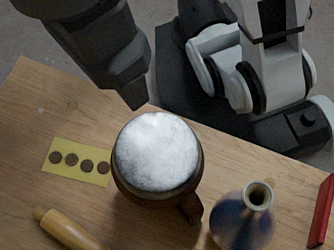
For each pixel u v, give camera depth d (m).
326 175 0.744
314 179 0.742
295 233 0.712
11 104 0.816
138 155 0.586
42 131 0.794
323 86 1.766
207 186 0.746
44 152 0.780
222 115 1.557
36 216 0.713
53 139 0.787
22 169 0.770
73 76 0.832
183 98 1.587
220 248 0.709
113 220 0.732
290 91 1.096
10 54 1.881
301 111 1.504
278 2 1.004
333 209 0.723
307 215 0.722
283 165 0.753
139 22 1.911
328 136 1.498
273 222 0.620
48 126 0.797
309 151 1.555
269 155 0.761
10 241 0.727
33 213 0.713
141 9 1.934
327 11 1.890
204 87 1.482
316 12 1.891
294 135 1.496
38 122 0.801
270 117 1.524
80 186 0.755
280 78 1.071
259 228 0.581
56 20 0.335
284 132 1.502
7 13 1.956
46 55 1.871
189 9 1.516
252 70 1.087
